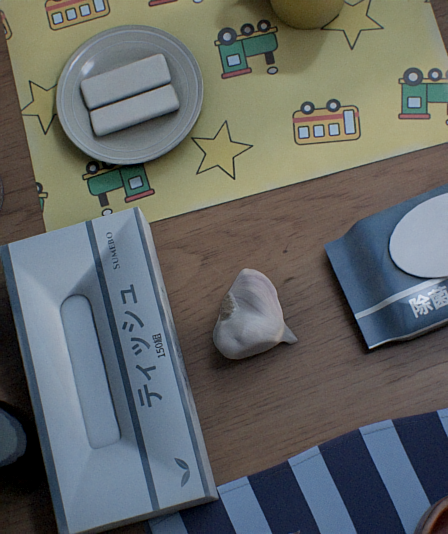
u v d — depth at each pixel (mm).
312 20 891
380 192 870
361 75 895
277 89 900
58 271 831
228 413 840
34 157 910
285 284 860
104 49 910
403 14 904
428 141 874
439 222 812
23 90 926
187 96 892
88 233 836
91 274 827
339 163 878
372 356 838
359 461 816
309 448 826
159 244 880
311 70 901
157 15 930
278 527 812
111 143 891
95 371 811
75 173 902
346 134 884
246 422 836
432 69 889
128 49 911
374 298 826
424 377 830
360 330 844
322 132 886
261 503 817
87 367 812
